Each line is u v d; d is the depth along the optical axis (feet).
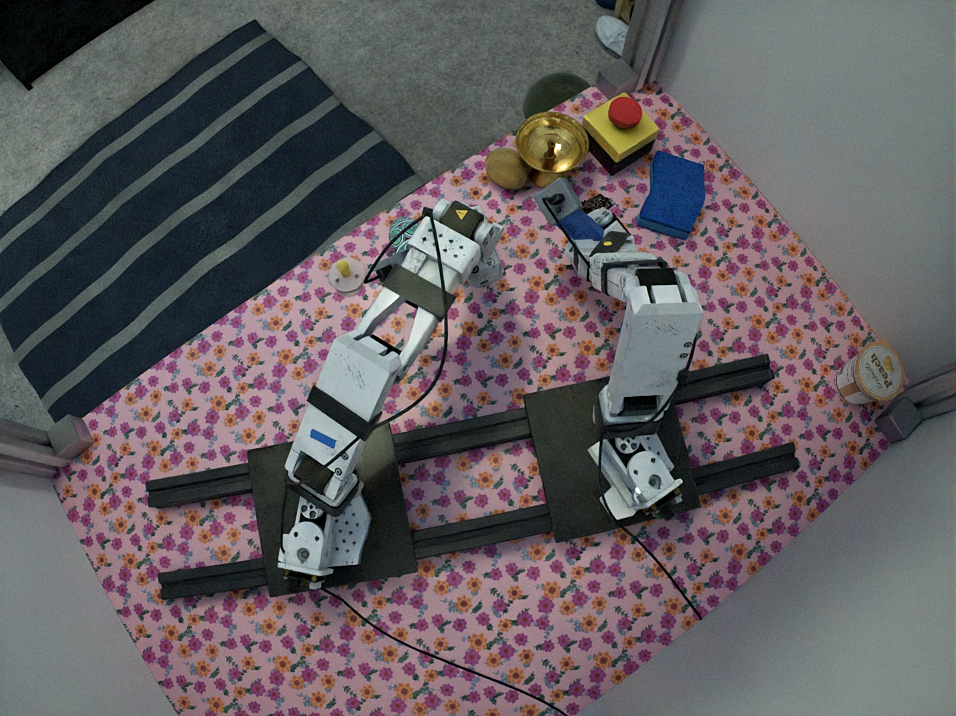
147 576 2.308
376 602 2.280
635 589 2.271
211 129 5.607
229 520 2.363
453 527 2.249
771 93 2.250
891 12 1.565
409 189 5.363
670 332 1.613
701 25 2.341
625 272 1.738
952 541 1.324
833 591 1.626
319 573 1.946
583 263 2.151
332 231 5.300
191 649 2.235
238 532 2.351
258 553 2.330
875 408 2.417
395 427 2.445
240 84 5.731
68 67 5.943
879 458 2.341
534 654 2.220
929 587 1.234
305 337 2.543
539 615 2.257
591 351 2.505
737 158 2.674
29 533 2.034
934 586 1.220
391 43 5.832
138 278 5.240
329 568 2.110
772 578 2.087
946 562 1.265
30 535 2.032
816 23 1.848
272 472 2.290
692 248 2.609
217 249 5.285
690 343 1.650
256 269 5.229
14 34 5.175
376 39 5.850
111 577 2.306
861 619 1.360
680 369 1.742
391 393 2.479
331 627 2.257
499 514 2.258
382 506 2.253
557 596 2.273
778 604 1.840
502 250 2.620
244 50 5.833
